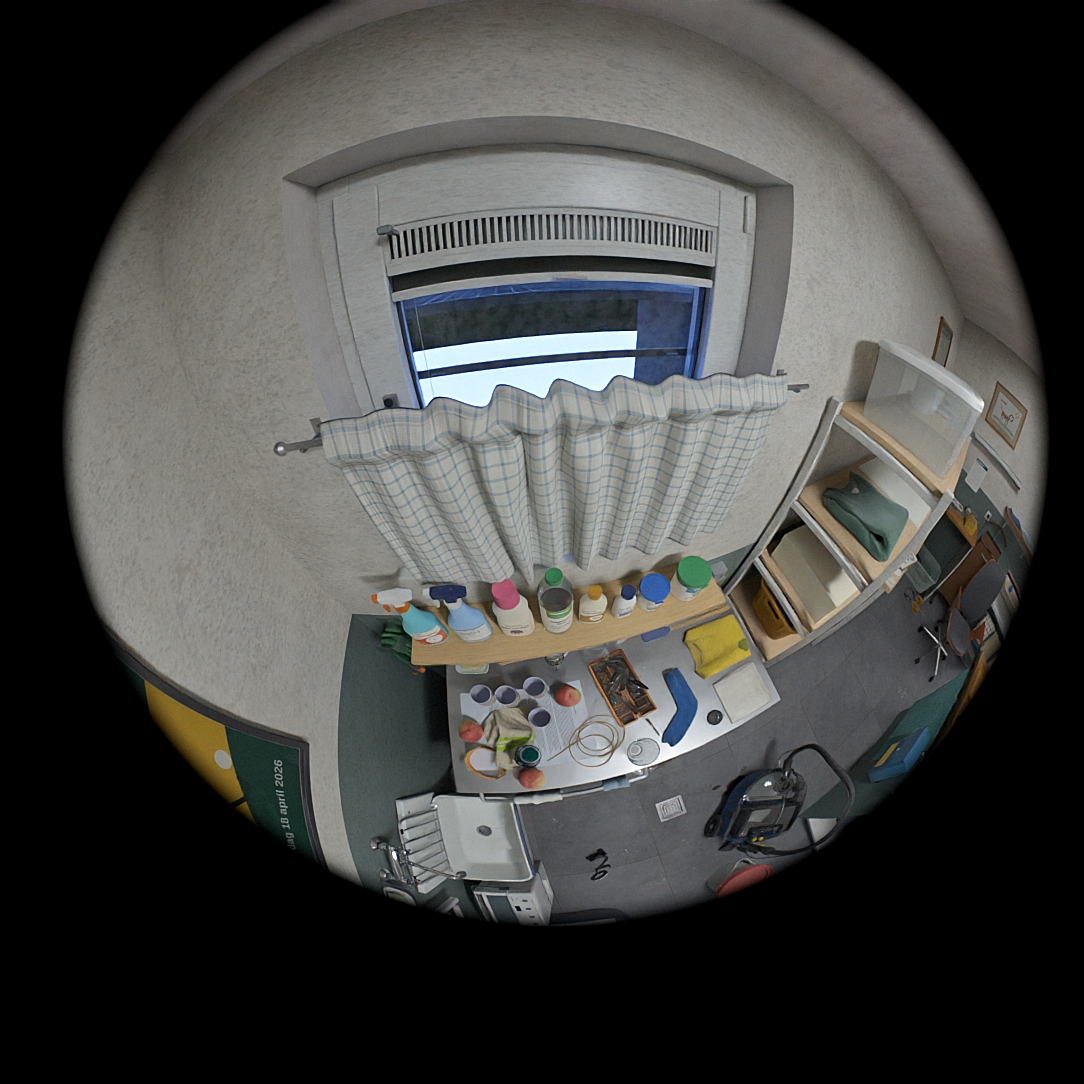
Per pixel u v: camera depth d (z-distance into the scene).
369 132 0.174
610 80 0.180
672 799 0.633
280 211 0.191
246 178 0.131
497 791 0.423
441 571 0.515
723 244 0.407
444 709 1.060
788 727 0.799
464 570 0.545
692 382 0.398
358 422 0.330
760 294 0.458
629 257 0.414
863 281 0.388
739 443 0.496
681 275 0.452
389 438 0.340
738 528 0.796
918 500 0.550
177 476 0.213
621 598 0.634
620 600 0.635
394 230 0.311
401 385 0.453
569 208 0.356
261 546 0.418
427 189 0.296
